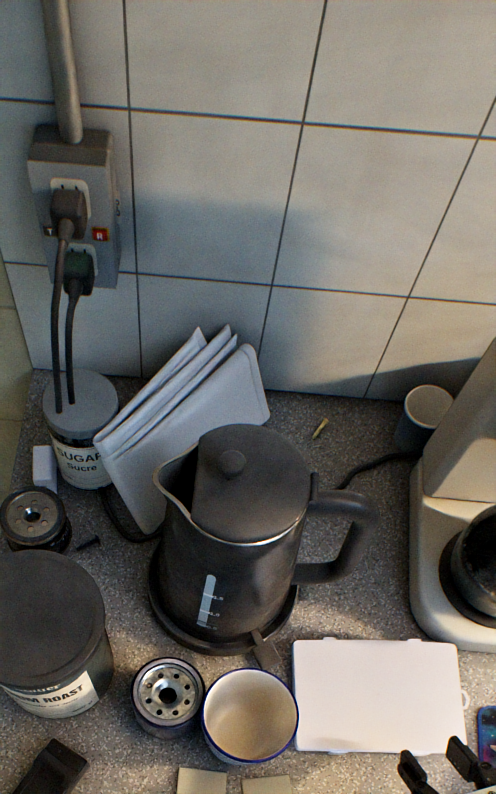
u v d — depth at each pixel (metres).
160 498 0.714
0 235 0.628
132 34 0.461
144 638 0.706
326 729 0.658
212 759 0.670
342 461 0.770
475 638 0.671
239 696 0.660
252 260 0.626
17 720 0.680
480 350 0.703
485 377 0.574
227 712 0.675
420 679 0.673
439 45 0.449
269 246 0.610
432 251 0.597
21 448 0.772
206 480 0.509
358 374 0.755
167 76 0.484
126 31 0.460
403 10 0.433
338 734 0.657
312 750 0.659
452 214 0.562
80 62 0.481
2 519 0.677
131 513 0.711
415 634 0.710
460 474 0.661
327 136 0.513
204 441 0.521
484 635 0.671
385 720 0.661
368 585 0.725
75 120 0.502
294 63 0.468
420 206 0.558
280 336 0.713
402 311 0.664
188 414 0.679
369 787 0.663
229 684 0.620
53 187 0.531
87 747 0.673
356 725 0.659
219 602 0.596
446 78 0.467
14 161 0.557
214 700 0.633
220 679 0.591
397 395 0.782
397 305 0.658
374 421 0.786
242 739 0.668
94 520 0.746
